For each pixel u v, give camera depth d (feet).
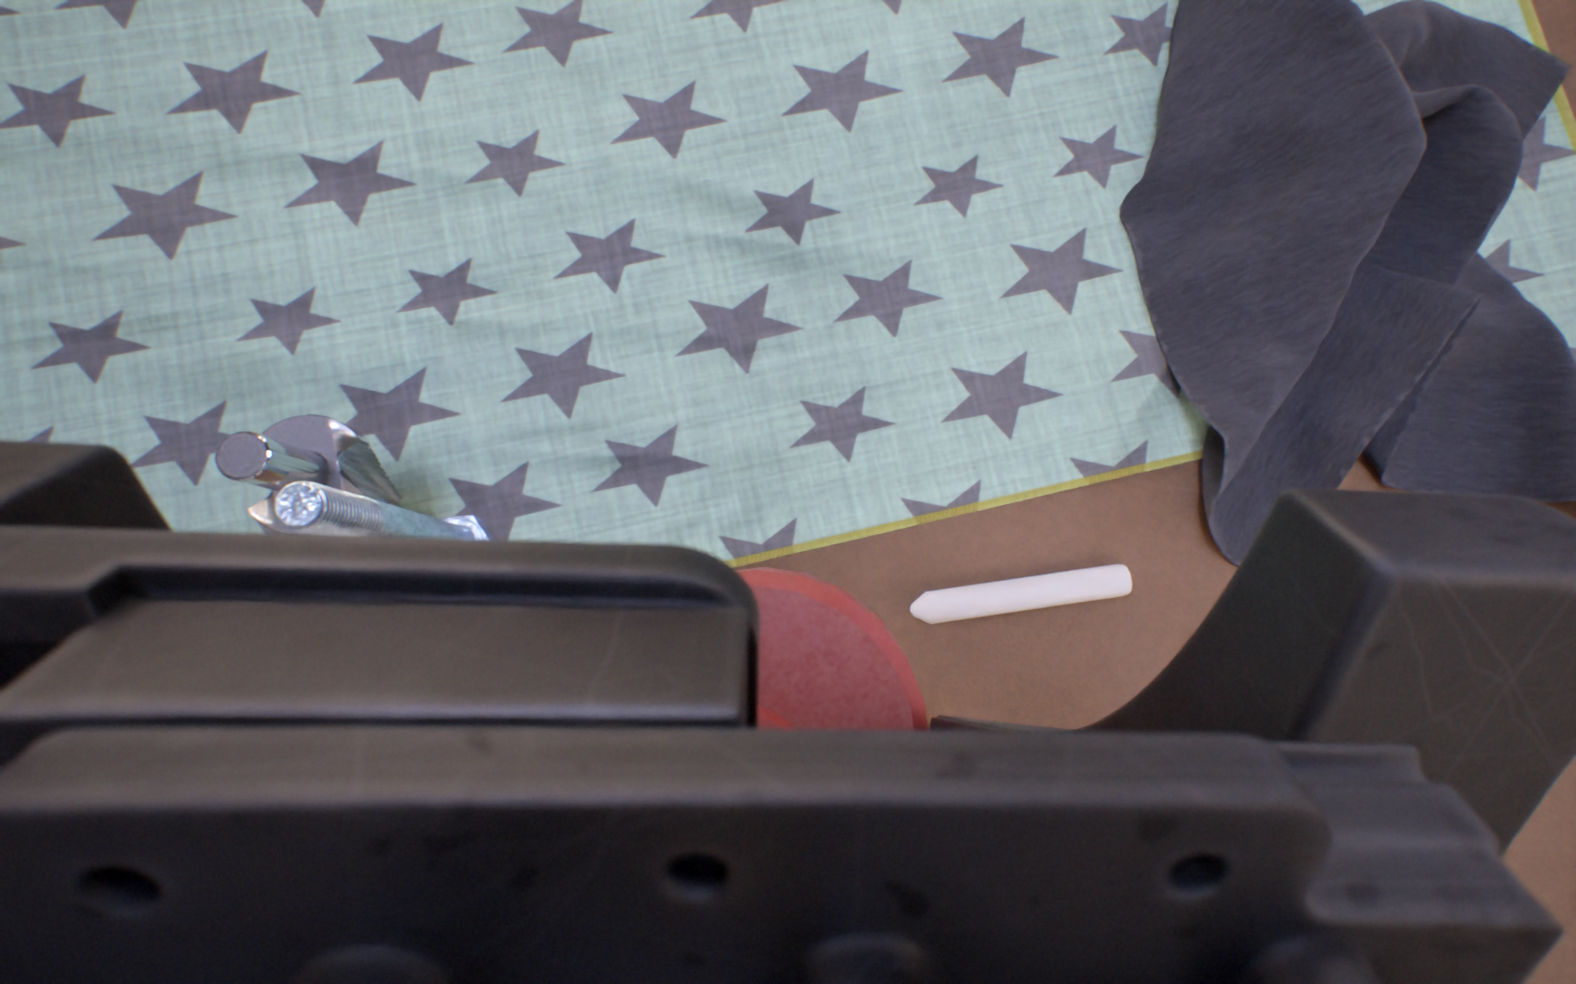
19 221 0.945
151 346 0.927
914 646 0.901
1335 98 0.895
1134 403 0.947
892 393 0.941
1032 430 0.939
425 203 0.962
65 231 0.945
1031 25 1.018
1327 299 0.914
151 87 0.974
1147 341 0.959
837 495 0.921
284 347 0.931
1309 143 0.906
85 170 0.956
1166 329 0.951
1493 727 0.181
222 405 0.919
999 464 0.931
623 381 0.935
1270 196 0.923
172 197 0.954
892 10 1.016
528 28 0.999
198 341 0.929
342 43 0.989
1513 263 0.984
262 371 0.926
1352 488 0.941
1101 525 0.927
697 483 0.919
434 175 0.967
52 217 0.947
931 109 0.997
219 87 0.976
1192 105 0.953
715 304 0.952
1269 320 0.928
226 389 0.922
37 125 0.963
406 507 0.907
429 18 0.997
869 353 0.948
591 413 0.928
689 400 0.934
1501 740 0.183
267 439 0.678
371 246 0.952
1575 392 0.910
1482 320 0.920
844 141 0.988
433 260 0.951
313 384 0.925
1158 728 0.240
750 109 0.991
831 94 0.997
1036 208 0.981
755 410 0.934
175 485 0.904
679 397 0.934
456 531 0.836
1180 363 0.940
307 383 0.925
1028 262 0.970
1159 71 1.012
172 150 0.963
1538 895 0.878
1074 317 0.961
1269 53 0.925
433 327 0.939
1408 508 0.179
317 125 0.973
